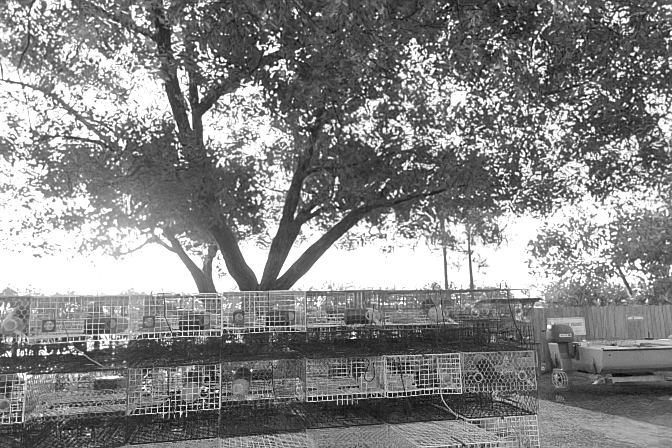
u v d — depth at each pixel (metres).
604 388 11.595
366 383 3.956
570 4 4.318
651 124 7.675
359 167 15.267
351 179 13.770
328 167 13.313
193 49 5.713
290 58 5.110
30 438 3.536
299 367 4.241
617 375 12.276
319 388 3.874
